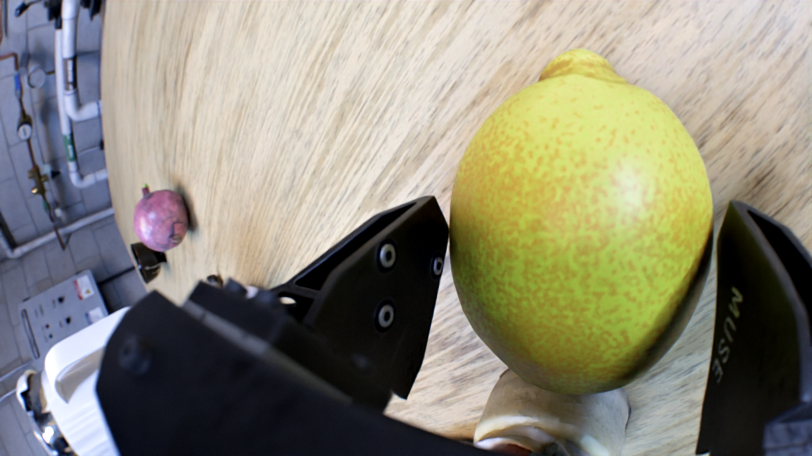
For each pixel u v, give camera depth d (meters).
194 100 0.266
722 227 0.054
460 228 0.080
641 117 0.054
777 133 0.060
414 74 0.138
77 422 0.126
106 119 0.633
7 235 1.078
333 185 0.191
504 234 0.065
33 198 1.168
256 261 0.284
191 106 0.274
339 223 0.199
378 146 0.163
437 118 0.139
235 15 0.194
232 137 0.242
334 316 0.062
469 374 0.181
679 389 0.108
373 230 0.087
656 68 0.083
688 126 0.083
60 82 0.710
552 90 0.064
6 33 0.528
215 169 0.277
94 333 0.147
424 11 0.124
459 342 0.176
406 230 0.080
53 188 1.275
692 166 0.052
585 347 0.060
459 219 0.081
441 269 0.095
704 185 0.053
